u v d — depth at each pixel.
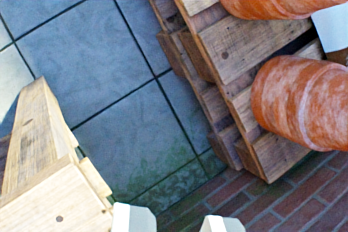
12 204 0.223
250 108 0.915
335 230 0.807
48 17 0.955
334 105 0.670
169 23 0.963
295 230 0.876
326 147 0.744
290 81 0.778
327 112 0.683
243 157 1.069
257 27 0.875
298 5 0.626
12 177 0.355
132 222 0.070
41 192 0.229
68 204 0.238
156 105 1.130
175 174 1.206
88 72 1.031
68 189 0.236
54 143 0.386
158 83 1.120
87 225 0.246
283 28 0.905
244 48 0.873
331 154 1.064
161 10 0.926
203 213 1.117
